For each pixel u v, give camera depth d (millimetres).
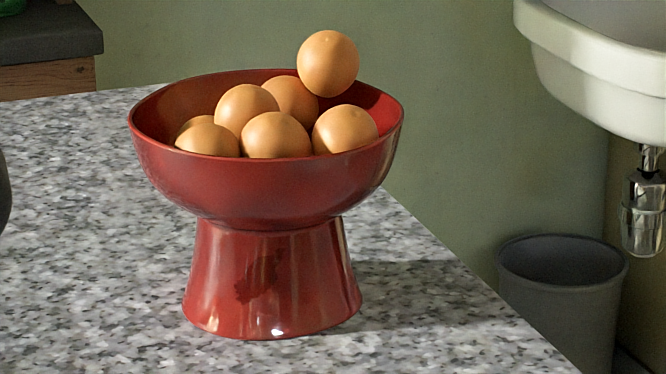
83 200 1395
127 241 1310
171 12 2271
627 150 2580
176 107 1207
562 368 1098
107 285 1229
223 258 1139
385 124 1180
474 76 2496
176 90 1207
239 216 1088
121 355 1120
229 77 1234
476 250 2617
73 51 1786
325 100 1235
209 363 1108
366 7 2383
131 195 1406
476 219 2595
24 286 1228
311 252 1139
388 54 2425
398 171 2507
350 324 1164
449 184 2551
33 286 1228
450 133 2517
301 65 1186
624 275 2459
